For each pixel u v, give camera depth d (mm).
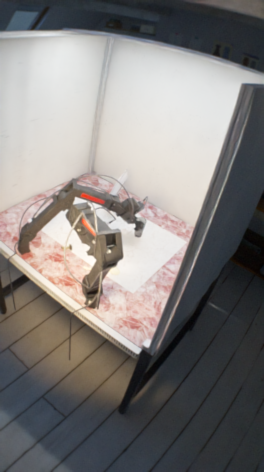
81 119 1911
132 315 1336
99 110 1960
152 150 1903
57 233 1669
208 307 2553
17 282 2095
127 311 1348
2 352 1858
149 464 1447
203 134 1668
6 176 1629
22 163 1687
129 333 1257
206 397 1884
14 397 1626
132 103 1830
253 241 2972
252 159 889
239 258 2807
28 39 1253
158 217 1975
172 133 1776
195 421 1724
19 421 1507
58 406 1656
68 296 1353
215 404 1842
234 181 823
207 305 2569
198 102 1599
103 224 1106
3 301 2030
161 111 1749
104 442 1524
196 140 1711
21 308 2189
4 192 1672
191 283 1019
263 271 2738
